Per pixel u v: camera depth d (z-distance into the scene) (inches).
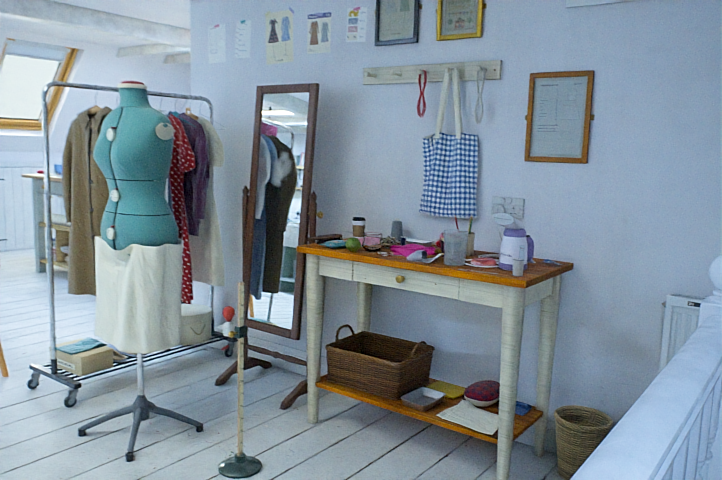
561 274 101.73
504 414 91.64
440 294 96.38
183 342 142.00
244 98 143.04
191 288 135.50
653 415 30.25
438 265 95.68
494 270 93.03
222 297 153.69
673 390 33.59
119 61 276.43
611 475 24.44
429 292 97.51
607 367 100.69
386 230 123.41
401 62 117.93
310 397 114.22
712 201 89.86
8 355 145.92
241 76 142.96
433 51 113.79
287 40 133.84
